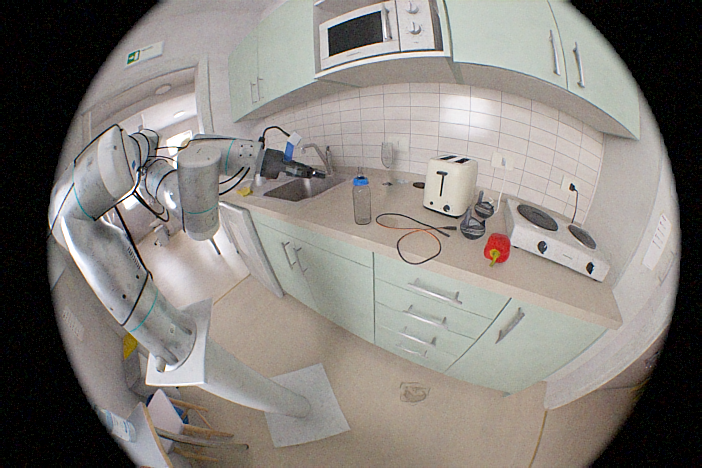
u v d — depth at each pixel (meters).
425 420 0.668
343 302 0.888
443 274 0.441
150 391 0.320
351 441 0.598
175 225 2.706
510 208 0.514
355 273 0.695
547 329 0.340
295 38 0.459
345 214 0.659
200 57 0.471
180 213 0.275
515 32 0.137
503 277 0.365
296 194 1.183
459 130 0.690
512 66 0.233
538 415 0.425
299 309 1.364
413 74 0.522
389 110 0.807
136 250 0.164
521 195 0.668
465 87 0.548
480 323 0.487
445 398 0.757
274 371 0.934
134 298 0.123
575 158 0.386
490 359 0.544
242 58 0.629
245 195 0.988
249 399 0.359
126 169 0.087
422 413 0.707
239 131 1.139
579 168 0.391
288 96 0.753
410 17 0.251
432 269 0.452
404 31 0.297
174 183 0.262
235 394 0.313
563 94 0.191
